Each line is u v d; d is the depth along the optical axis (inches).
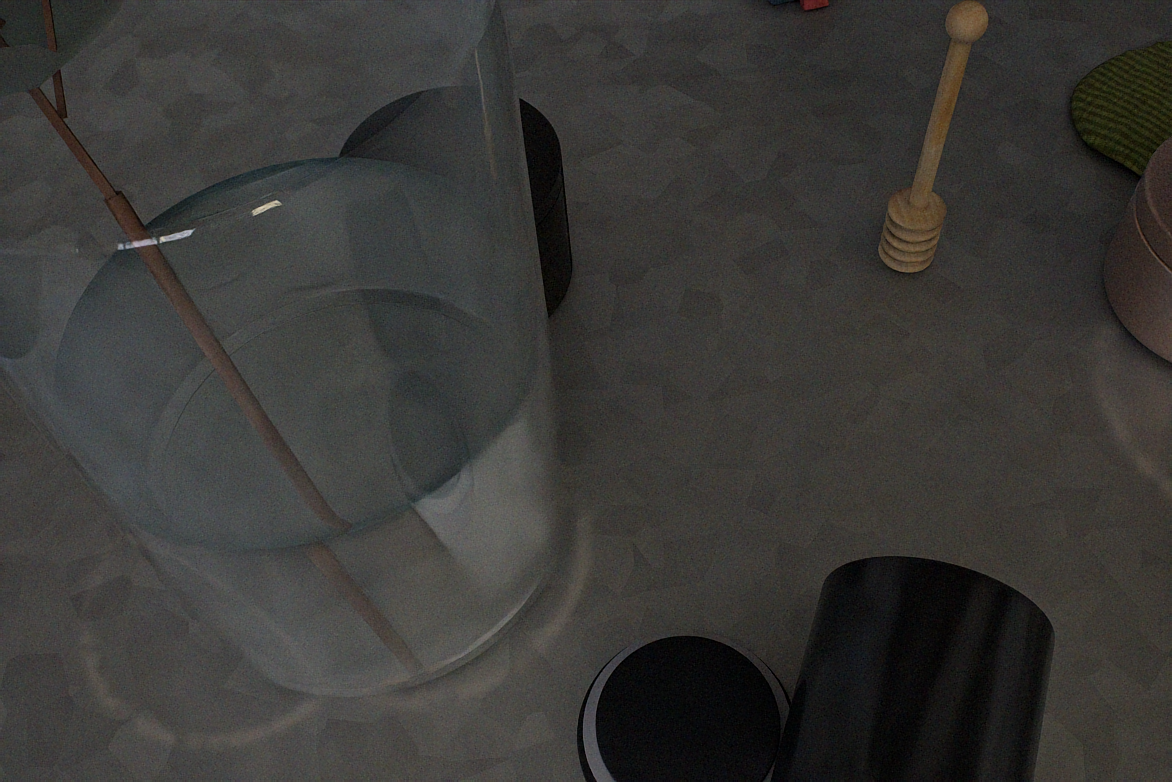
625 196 17.87
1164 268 14.53
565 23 20.32
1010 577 13.96
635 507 14.78
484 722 13.29
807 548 14.33
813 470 14.95
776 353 16.03
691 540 14.47
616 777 12.18
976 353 15.86
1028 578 13.94
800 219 17.42
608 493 14.92
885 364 15.83
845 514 14.56
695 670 12.79
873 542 14.32
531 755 13.04
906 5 20.14
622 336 16.34
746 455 15.13
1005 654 10.98
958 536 14.31
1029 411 15.28
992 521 14.40
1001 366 15.71
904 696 10.67
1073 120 18.18
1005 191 17.53
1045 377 15.58
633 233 17.43
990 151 18.02
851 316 16.33
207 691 13.67
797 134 18.45
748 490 14.83
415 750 13.14
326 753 13.18
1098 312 16.15
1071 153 17.91
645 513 14.72
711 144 18.42
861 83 19.05
